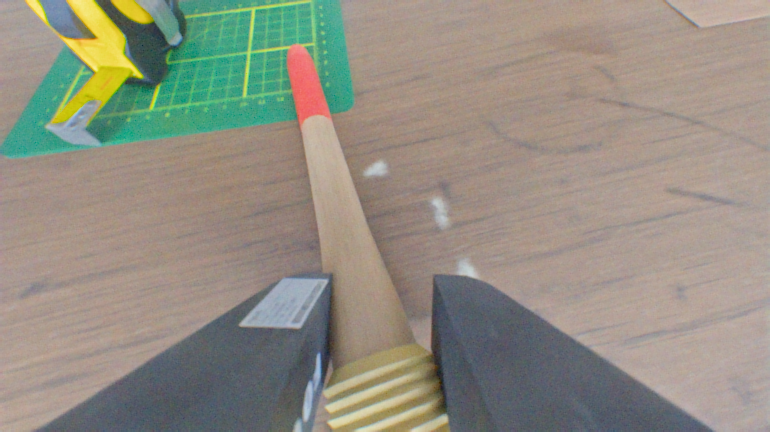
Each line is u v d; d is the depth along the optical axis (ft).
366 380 0.232
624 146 0.449
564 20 0.611
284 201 0.439
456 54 0.582
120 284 0.391
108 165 0.494
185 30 0.635
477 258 0.378
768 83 0.491
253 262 0.394
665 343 0.322
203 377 0.166
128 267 0.402
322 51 0.597
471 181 0.436
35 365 0.350
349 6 0.691
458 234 0.396
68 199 0.464
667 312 0.336
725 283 0.348
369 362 0.240
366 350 0.250
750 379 0.303
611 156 0.442
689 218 0.388
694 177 0.416
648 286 0.350
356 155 0.473
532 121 0.485
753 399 0.296
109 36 0.484
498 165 0.447
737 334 0.322
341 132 0.500
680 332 0.326
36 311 0.381
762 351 0.314
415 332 0.340
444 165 0.453
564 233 0.387
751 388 0.300
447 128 0.490
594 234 0.385
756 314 0.331
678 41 0.555
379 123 0.505
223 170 0.475
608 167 0.433
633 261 0.365
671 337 0.324
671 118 0.469
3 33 0.711
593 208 0.402
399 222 0.410
